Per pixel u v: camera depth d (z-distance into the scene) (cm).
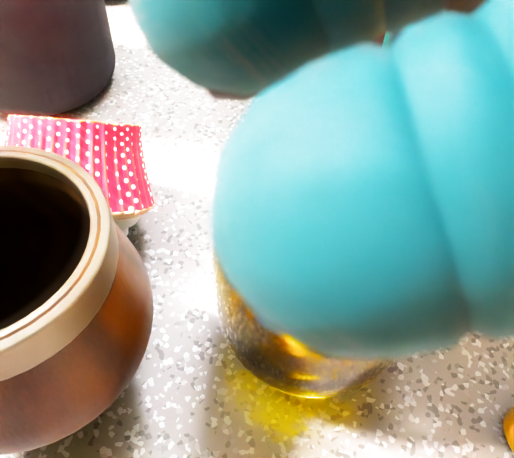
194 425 20.1
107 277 14.3
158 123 31.0
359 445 19.9
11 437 14.4
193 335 22.5
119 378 15.9
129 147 21.8
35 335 12.4
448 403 21.1
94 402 15.4
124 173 21.4
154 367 21.5
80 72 29.2
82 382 14.6
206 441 19.8
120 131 21.3
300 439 20.0
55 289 21.3
